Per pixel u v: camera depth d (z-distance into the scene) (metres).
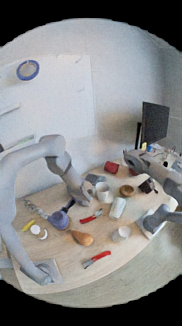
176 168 0.720
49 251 0.337
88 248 0.358
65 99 0.463
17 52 0.178
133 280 0.420
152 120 0.565
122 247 0.341
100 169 0.829
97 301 0.247
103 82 0.518
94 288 0.413
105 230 0.431
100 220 0.482
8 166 0.137
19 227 0.426
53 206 0.569
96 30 0.227
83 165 0.798
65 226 0.406
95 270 0.260
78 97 0.489
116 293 0.317
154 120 0.579
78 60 0.332
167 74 0.641
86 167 0.825
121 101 0.660
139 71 0.560
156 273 0.390
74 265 0.284
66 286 0.182
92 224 0.466
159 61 0.544
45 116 0.461
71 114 0.526
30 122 0.435
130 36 0.289
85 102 0.524
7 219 0.115
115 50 0.382
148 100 0.790
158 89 0.779
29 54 0.226
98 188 0.584
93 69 0.439
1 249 0.272
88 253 0.336
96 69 0.445
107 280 0.489
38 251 0.327
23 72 0.269
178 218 0.227
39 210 0.468
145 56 0.468
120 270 0.571
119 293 0.309
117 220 0.469
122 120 0.762
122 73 0.524
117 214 0.450
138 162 0.350
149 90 0.727
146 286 0.287
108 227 0.443
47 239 0.392
